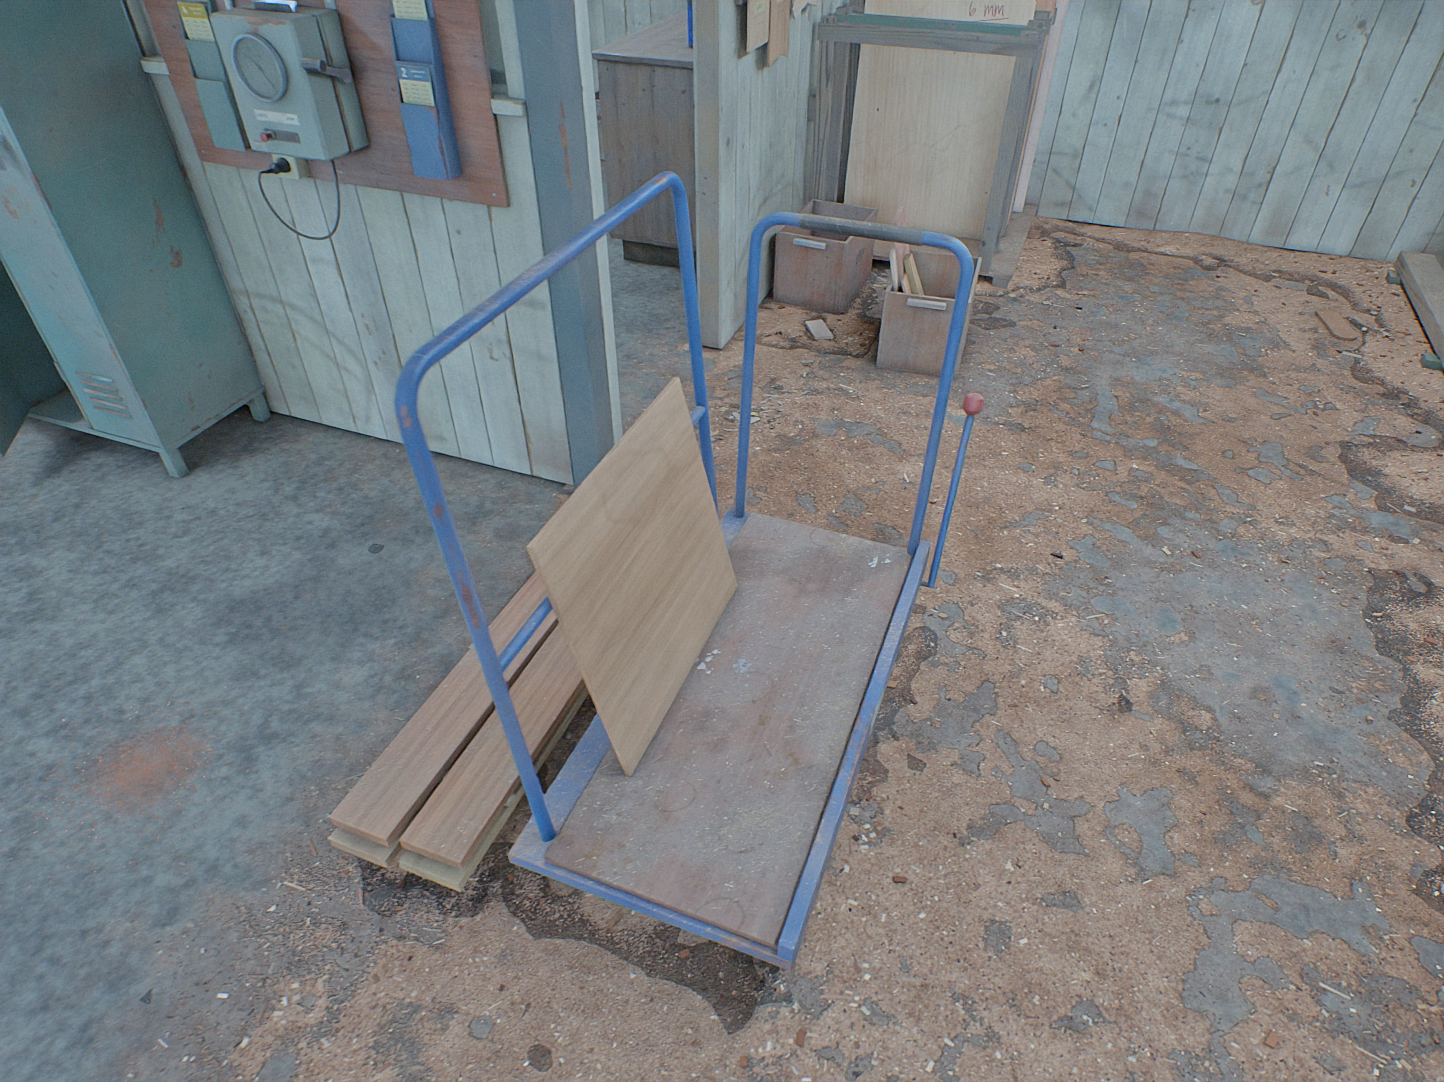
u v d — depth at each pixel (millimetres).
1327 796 1938
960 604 2395
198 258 2693
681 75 3539
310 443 2980
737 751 1770
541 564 1439
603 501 1595
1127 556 2546
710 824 1645
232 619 2347
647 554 1742
